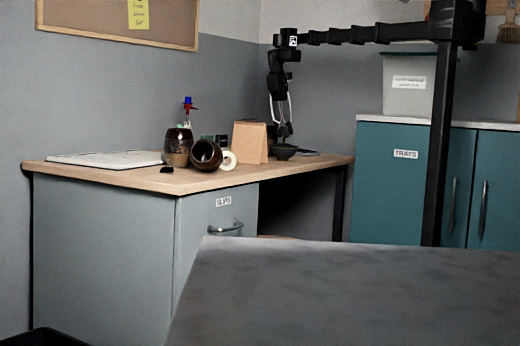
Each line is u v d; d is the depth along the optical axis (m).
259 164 1.875
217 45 2.459
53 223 1.669
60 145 1.823
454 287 0.374
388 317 0.317
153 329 1.499
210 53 2.424
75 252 1.630
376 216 2.043
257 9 2.689
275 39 1.915
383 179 2.019
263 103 2.745
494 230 1.843
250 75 2.700
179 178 1.503
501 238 1.834
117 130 2.023
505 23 2.108
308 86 2.616
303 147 2.654
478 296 0.359
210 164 1.584
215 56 2.455
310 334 0.289
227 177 1.566
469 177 1.869
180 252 1.443
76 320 1.651
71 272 1.645
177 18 2.205
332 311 0.321
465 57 2.257
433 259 0.438
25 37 1.676
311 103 2.615
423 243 1.540
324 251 0.445
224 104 2.549
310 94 2.614
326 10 2.542
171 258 1.448
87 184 1.583
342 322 0.306
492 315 0.328
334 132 2.568
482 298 0.356
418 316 0.320
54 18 1.737
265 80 2.729
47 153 1.784
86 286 1.618
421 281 0.383
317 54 2.581
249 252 0.432
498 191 1.827
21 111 1.691
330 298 0.342
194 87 2.358
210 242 0.455
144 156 1.850
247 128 1.907
